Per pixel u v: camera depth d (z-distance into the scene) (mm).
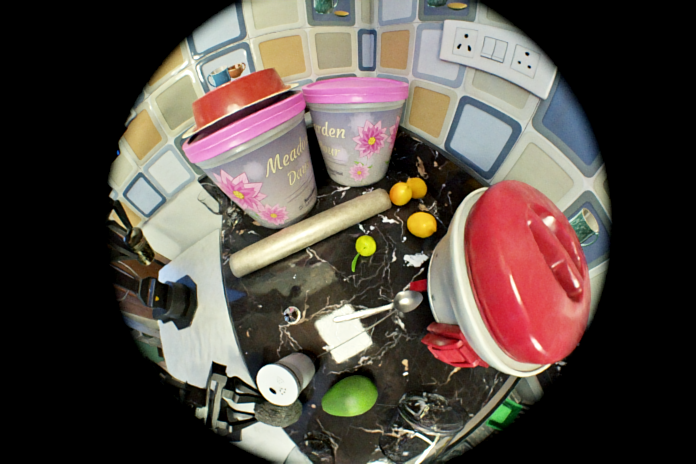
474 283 111
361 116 261
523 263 79
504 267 84
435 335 162
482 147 240
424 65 229
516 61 78
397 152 472
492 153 227
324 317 264
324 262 328
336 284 301
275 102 205
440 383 176
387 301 280
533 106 107
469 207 169
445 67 196
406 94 258
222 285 355
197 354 216
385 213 401
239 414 86
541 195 124
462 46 131
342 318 262
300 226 328
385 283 300
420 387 178
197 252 414
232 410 85
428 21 133
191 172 294
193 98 172
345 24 211
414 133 384
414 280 301
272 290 290
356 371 205
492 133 205
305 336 241
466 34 107
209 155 148
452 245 140
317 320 260
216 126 154
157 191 232
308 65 280
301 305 276
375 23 215
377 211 372
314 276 311
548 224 109
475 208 142
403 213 400
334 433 122
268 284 297
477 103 195
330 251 343
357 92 215
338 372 204
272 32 161
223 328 284
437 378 184
